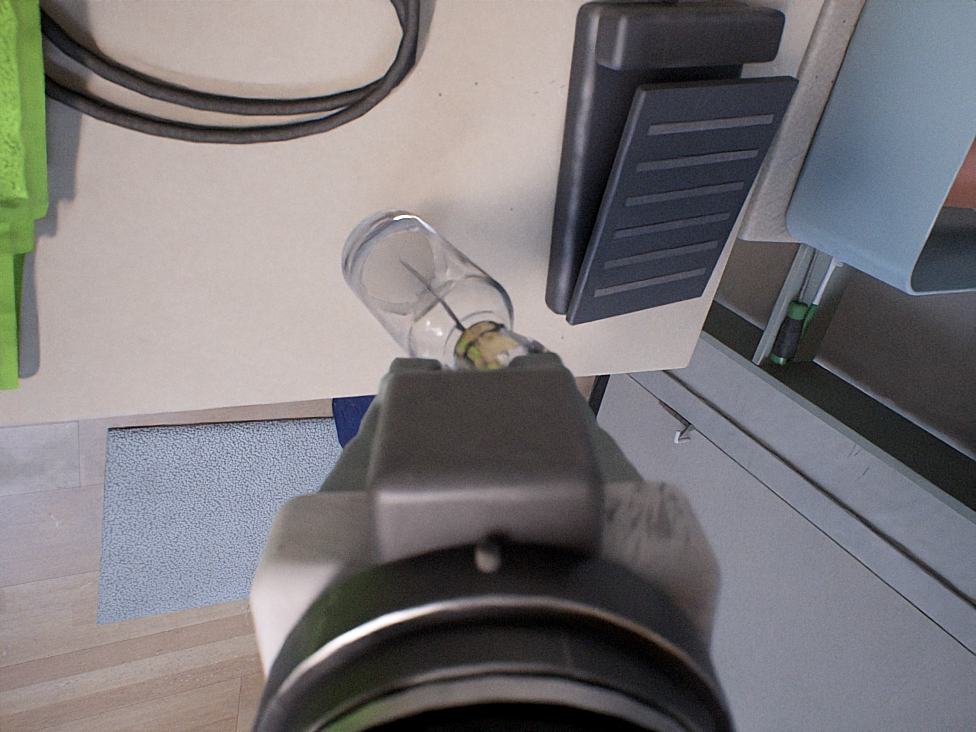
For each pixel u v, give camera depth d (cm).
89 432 127.3
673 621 10.5
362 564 11.8
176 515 143.2
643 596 10.5
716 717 10.5
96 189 24.7
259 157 26.7
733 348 127.3
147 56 23.5
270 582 11.7
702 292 37.9
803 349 127.1
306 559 12.0
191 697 169.3
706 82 28.8
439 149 29.9
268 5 24.5
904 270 38.9
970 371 110.2
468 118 29.9
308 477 154.1
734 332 134.1
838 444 128.8
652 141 29.1
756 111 30.7
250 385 31.0
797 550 137.1
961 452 110.5
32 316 25.7
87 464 129.9
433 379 12.8
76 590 141.2
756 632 146.0
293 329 30.7
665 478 164.0
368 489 10.3
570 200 32.3
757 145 32.1
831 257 118.2
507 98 30.3
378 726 9.2
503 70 29.6
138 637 153.7
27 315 25.6
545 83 30.7
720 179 32.5
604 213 30.7
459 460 10.5
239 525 151.6
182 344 28.7
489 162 31.3
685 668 10.1
